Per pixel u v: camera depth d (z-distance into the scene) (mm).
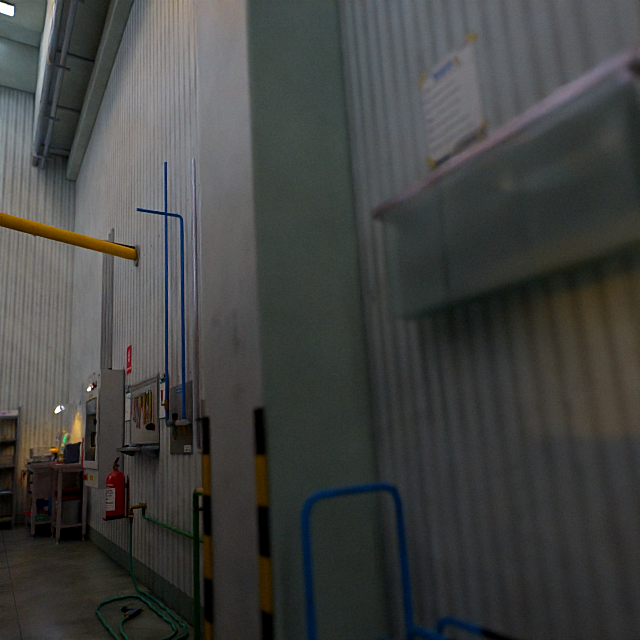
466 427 1428
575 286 1180
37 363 8643
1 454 8133
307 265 1762
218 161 2026
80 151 8630
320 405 1674
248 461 1644
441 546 1476
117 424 5020
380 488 1532
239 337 1759
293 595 1498
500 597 1308
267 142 1782
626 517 1063
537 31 1306
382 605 1641
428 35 1647
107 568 4802
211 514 1888
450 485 1467
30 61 9042
